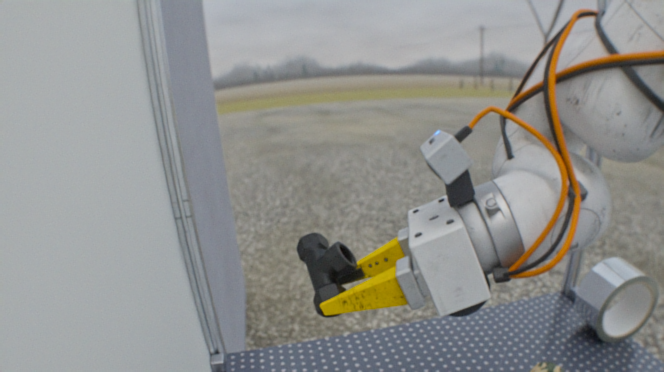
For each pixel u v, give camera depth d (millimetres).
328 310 327
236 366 513
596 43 200
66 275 168
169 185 405
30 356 128
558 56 215
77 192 189
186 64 1114
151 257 316
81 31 195
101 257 213
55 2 160
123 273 246
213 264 1271
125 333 233
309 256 369
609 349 461
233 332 1514
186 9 1160
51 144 162
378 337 548
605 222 252
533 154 281
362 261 370
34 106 146
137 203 294
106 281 216
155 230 338
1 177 122
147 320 281
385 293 295
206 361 479
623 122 196
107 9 238
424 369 479
